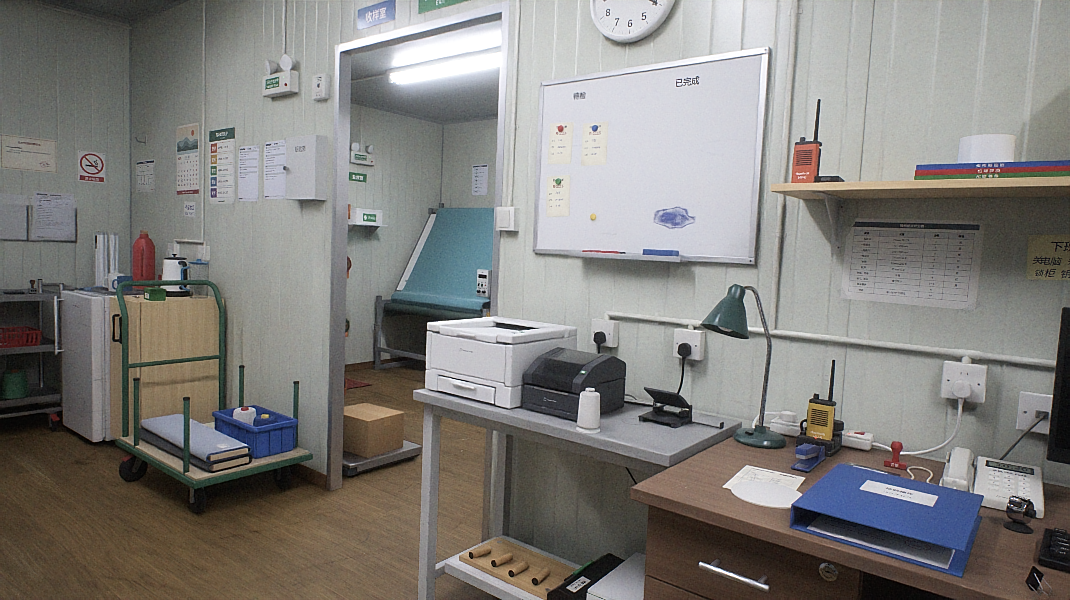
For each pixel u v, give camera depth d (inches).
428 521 84.07
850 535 44.70
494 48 163.66
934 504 46.89
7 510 112.01
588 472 89.39
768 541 45.81
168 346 140.25
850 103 67.64
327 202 124.56
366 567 97.86
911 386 65.04
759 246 73.94
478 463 146.40
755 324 74.53
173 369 141.43
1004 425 60.46
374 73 194.12
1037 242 58.50
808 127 70.27
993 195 58.83
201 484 109.16
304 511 116.84
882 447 65.14
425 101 229.69
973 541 44.77
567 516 91.84
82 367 146.58
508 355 74.98
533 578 80.52
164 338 139.49
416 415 184.51
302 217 129.95
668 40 80.01
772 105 72.57
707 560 50.37
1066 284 57.40
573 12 88.48
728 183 75.44
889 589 52.97
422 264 249.43
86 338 144.45
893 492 48.94
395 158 250.13
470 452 153.88
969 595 38.54
